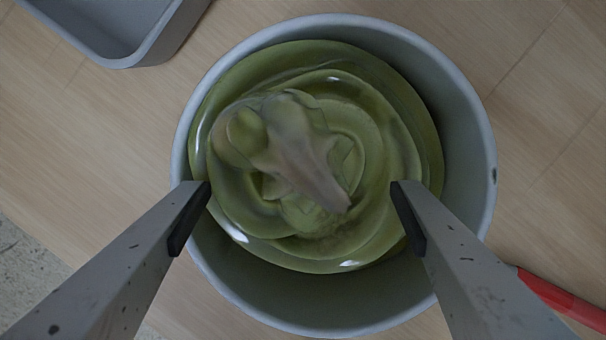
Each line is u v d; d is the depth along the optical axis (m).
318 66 0.130
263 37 0.122
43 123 0.183
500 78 0.179
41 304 0.062
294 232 0.112
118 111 0.182
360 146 0.121
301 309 0.142
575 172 0.183
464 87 0.123
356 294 0.152
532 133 0.181
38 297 1.139
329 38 0.136
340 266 0.123
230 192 0.110
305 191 0.064
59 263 1.127
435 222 0.089
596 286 0.190
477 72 0.179
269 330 0.193
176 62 0.179
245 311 0.132
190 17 0.159
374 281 0.157
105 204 0.187
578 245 0.187
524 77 0.179
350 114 0.125
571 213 0.186
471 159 0.136
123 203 0.187
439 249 0.078
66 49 0.179
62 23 0.142
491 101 0.180
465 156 0.140
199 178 0.120
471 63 0.178
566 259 0.188
